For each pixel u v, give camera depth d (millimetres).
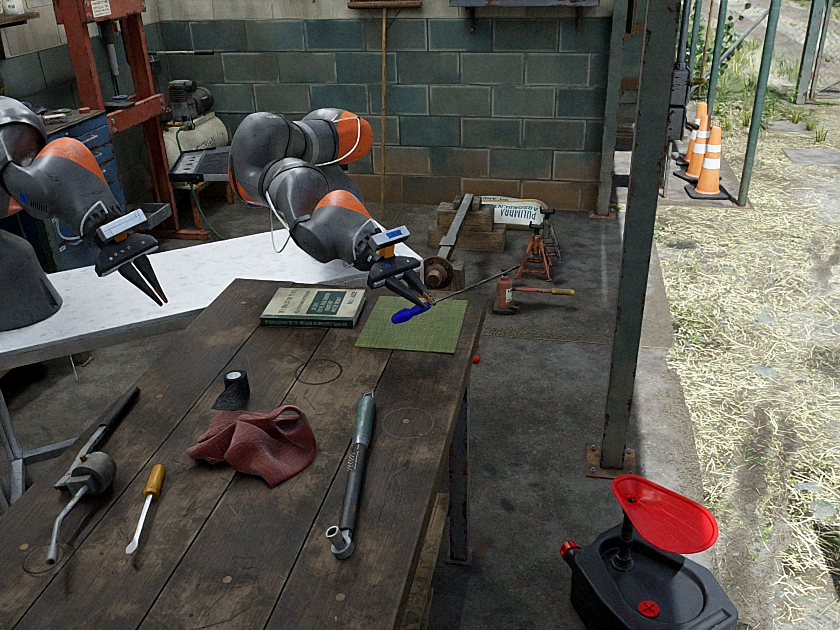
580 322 3493
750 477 2497
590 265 4068
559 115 4590
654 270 3989
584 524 2320
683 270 3991
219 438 1283
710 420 2790
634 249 2155
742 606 2023
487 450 2663
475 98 4643
